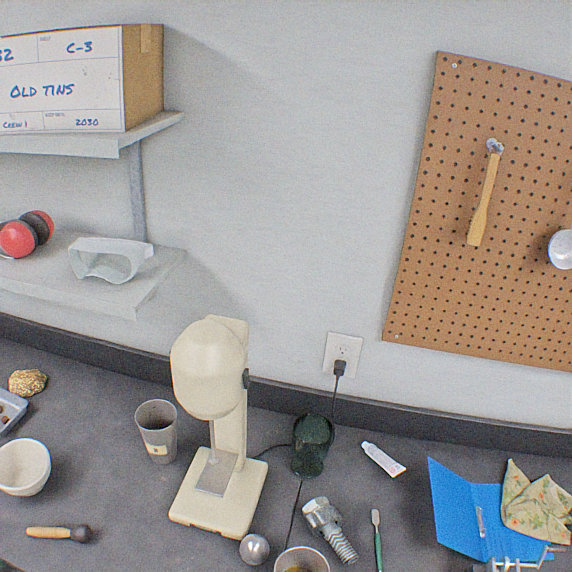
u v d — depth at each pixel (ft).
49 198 3.271
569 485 3.175
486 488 3.186
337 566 2.640
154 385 3.958
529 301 2.762
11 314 4.122
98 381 3.918
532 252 2.589
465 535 2.713
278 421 3.730
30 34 1.854
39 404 3.579
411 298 2.953
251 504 2.889
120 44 1.897
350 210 2.816
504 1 1.965
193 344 2.070
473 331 2.976
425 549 2.752
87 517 2.753
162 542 2.684
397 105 2.415
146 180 3.012
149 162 2.935
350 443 3.571
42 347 4.144
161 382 3.953
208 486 2.710
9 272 2.739
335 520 2.781
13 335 4.178
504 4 1.973
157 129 2.370
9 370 3.874
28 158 3.119
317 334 3.374
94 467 3.126
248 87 2.542
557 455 3.427
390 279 3.004
